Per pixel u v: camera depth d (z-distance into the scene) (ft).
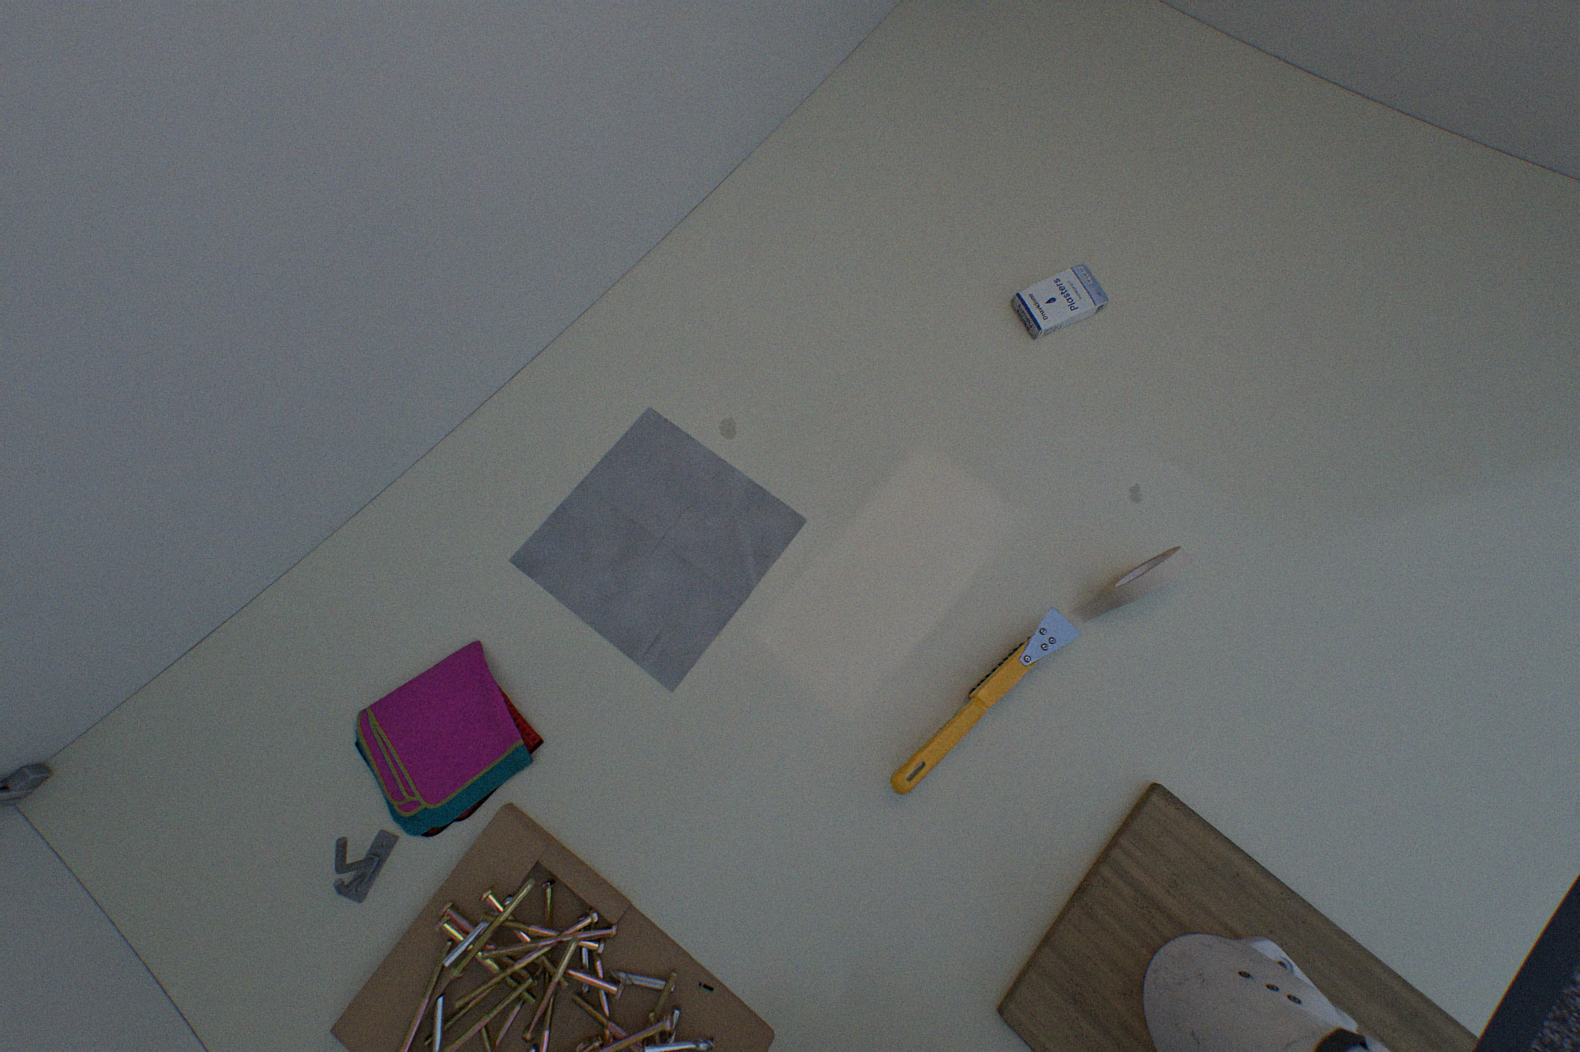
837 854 2.296
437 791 2.352
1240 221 2.908
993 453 2.678
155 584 2.319
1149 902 2.176
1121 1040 2.086
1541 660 2.381
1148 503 2.589
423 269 2.238
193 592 2.443
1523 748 2.311
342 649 2.585
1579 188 2.850
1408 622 2.428
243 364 2.027
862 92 3.212
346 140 1.847
